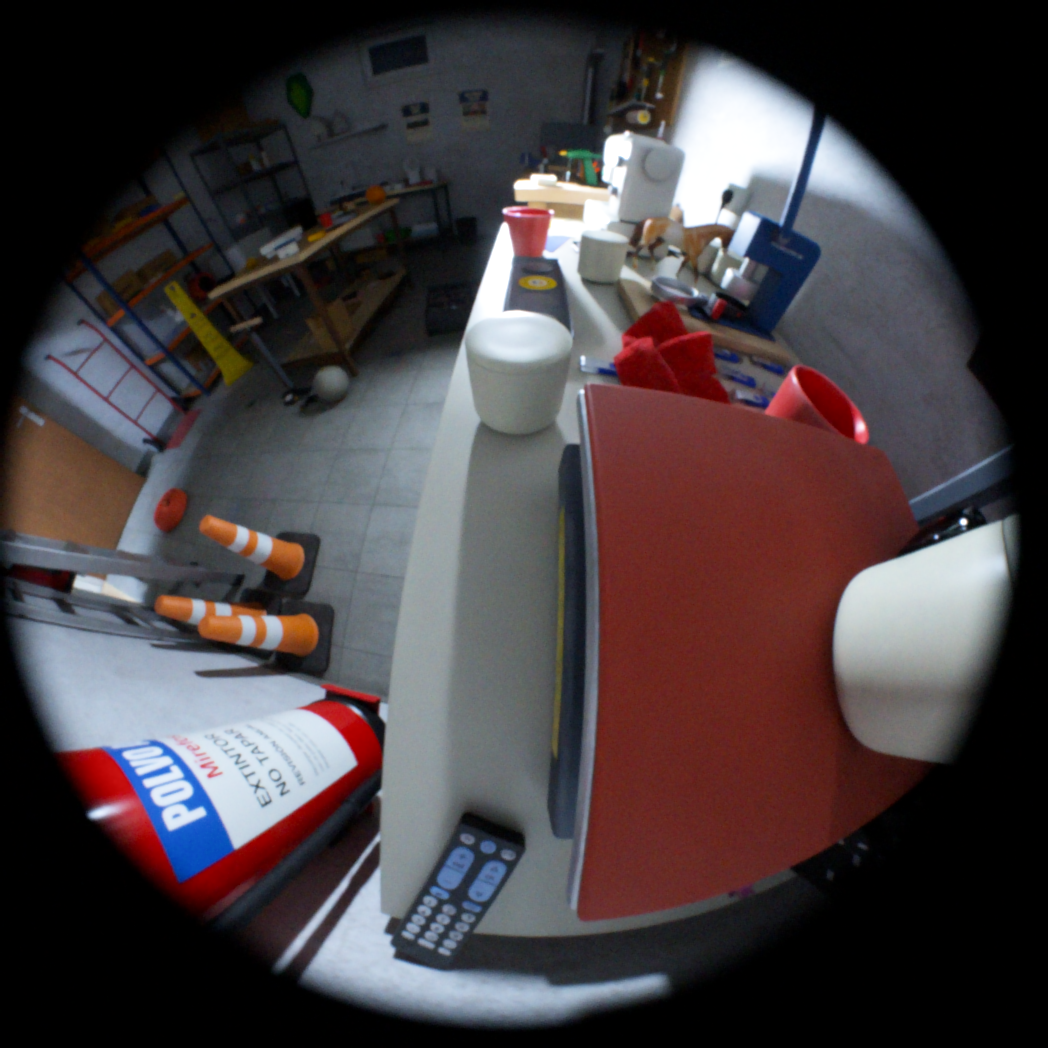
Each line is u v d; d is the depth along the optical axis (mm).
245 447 1330
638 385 285
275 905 77
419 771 152
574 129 1192
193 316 1136
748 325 329
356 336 1406
